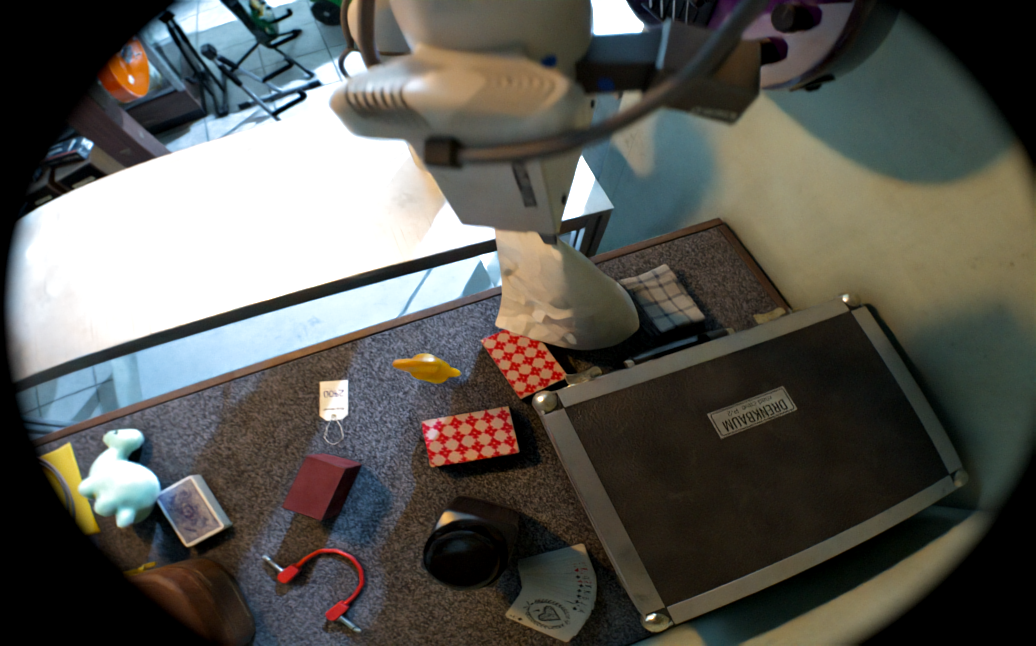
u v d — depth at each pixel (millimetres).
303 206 662
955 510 452
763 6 132
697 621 463
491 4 132
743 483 396
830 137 425
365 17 156
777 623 397
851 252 474
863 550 472
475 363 574
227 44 1917
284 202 664
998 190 294
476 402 556
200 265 624
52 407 1284
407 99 143
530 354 553
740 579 364
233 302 604
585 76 181
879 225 423
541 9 138
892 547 446
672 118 657
